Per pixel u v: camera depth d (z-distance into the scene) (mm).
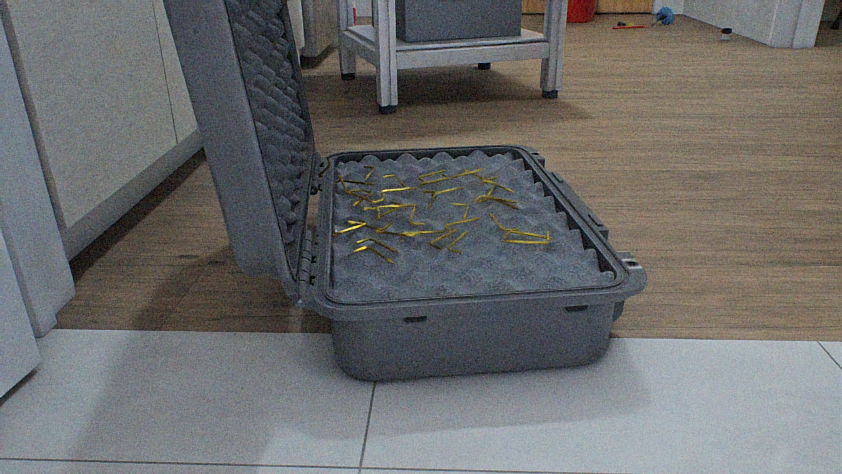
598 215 972
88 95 788
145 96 935
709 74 1904
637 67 2013
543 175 873
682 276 798
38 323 686
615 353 655
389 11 1429
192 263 845
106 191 831
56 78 724
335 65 2102
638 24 2927
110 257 864
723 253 853
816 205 997
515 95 1689
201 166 1199
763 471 510
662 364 637
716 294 758
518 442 542
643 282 601
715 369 629
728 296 753
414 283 621
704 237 898
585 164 1184
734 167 1160
